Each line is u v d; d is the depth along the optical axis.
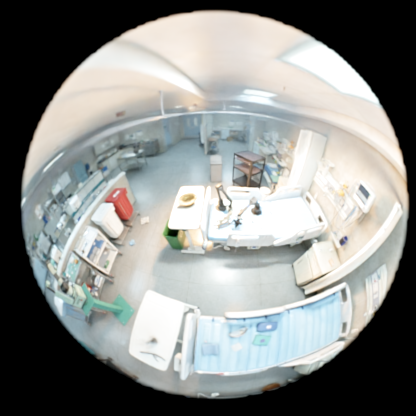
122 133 0.068
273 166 3.544
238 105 0.057
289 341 0.524
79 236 1.176
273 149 3.990
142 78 0.286
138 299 1.383
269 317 0.860
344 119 0.549
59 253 0.693
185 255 2.121
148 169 4.905
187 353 0.463
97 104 0.301
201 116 0.064
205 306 1.443
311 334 0.448
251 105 0.056
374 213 0.490
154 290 1.570
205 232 1.733
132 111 0.057
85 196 2.418
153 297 0.831
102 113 0.554
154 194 3.501
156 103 0.056
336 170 1.254
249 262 1.998
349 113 0.380
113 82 0.182
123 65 0.108
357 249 0.713
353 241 0.837
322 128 0.053
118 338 0.602
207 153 5.953
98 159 4.460
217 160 3.467
